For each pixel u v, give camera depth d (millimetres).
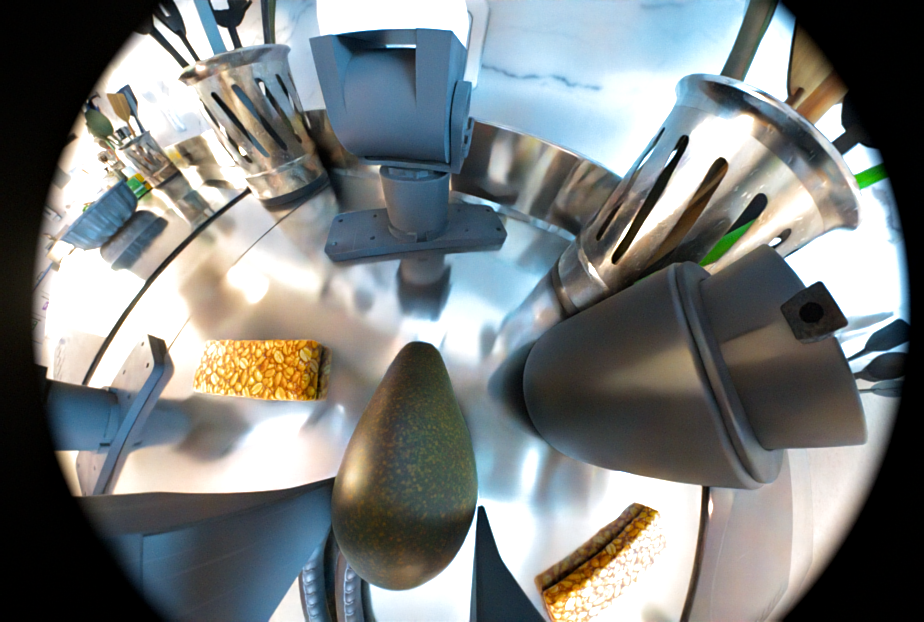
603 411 51
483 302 153
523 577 61
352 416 97
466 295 153
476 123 145
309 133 156
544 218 218
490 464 97
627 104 95
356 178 225
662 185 80
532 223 225
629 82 80
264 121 124
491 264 176
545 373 87
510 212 224
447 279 158
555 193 185
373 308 134
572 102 114
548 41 76
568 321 96
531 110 133
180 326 84
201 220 140
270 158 130
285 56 72
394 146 79
